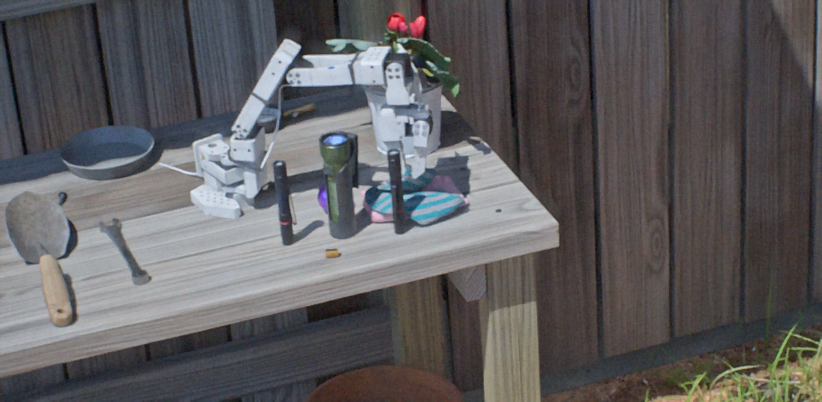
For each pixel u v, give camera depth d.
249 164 2.634
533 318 2.678
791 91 3.636
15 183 2.800
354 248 2.566
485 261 2.576
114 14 2.935
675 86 3.542
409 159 2.785
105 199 2.737
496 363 2.689
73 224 2.677
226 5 2.992
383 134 2.570
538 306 3.647
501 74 3.408
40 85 2.943
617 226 3.631
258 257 2.561
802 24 3.580
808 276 4.091
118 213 2.697
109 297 2.493
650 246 3.677
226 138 2.885
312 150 2.831
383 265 2.525
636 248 3.667
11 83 3.106
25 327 2.440
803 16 3.573
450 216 2.626
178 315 2.452
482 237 2.569
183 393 3.216
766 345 3.856
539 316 3.658
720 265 3.753
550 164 3.522
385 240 2.579
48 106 2.962
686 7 3.478
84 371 3.180
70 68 2.948
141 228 2.653
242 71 3.048
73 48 2.936
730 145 3.640
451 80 2.691
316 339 3.260
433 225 2.607
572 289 3.657
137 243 2.616
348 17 3.132
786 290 3.837
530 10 3.373
